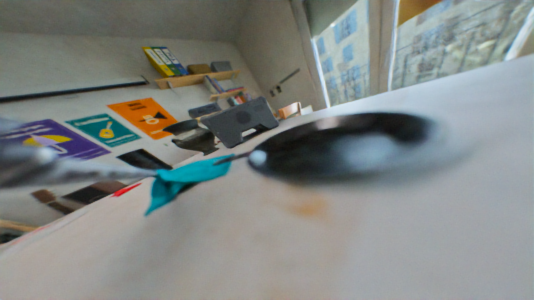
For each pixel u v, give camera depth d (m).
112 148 1.140
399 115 0.130
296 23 1.159
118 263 0.114
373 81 1.109
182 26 1.221
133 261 0.109
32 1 0.713
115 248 0.139
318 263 0.059
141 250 0.118
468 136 0.097
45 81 0.893
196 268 0.080
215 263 0.078
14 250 0.290
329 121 0.237
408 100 0.227
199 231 0.112
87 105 1.022
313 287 0.052
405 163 0.096
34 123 0.886
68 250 0.184
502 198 0.056
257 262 0.069
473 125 0.106
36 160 0.103
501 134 0.087
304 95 1.675
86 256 0.148
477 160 0.077
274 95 2.038
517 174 0.063
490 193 0.060
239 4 1.237
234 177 0.200
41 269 0.161
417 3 0.730
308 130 0.268
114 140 1.140
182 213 0.155
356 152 0.125
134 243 0.134
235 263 0.073
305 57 1.317
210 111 1.355
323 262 0.058
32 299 0.113
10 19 0.745
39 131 0.901
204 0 1.072
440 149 0.096
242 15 1.376
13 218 0.881
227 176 0.216
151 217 0.179
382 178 0.091
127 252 0.124
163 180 0.234
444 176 0.076
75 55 0.957
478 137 0.092
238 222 0.104
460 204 0.060
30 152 0.096
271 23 1.274
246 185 0.159
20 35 0.817
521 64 0.184
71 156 1.002
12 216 0.877
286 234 0.078
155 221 0.163
